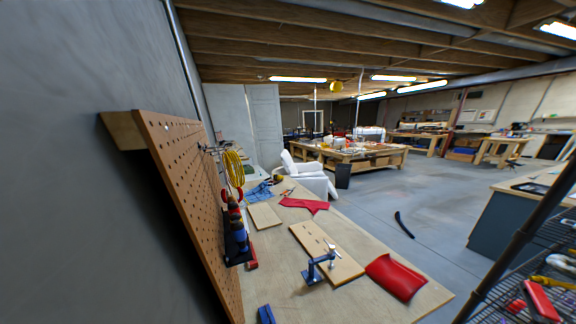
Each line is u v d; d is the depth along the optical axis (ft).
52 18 0.337
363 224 6.872
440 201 8.388
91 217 0.306
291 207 3.818
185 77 2.147
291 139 21.059
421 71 10.638
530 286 1.744
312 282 2.019
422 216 7.221
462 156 14.958
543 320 1.547
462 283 4.311
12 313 0.181
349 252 2.463
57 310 0.220
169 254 0.562
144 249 0.436
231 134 9.202
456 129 20.215
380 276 1.996
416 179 11.388
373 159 12.746
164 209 0.613
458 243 5.637
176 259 0.604
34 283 0.205
